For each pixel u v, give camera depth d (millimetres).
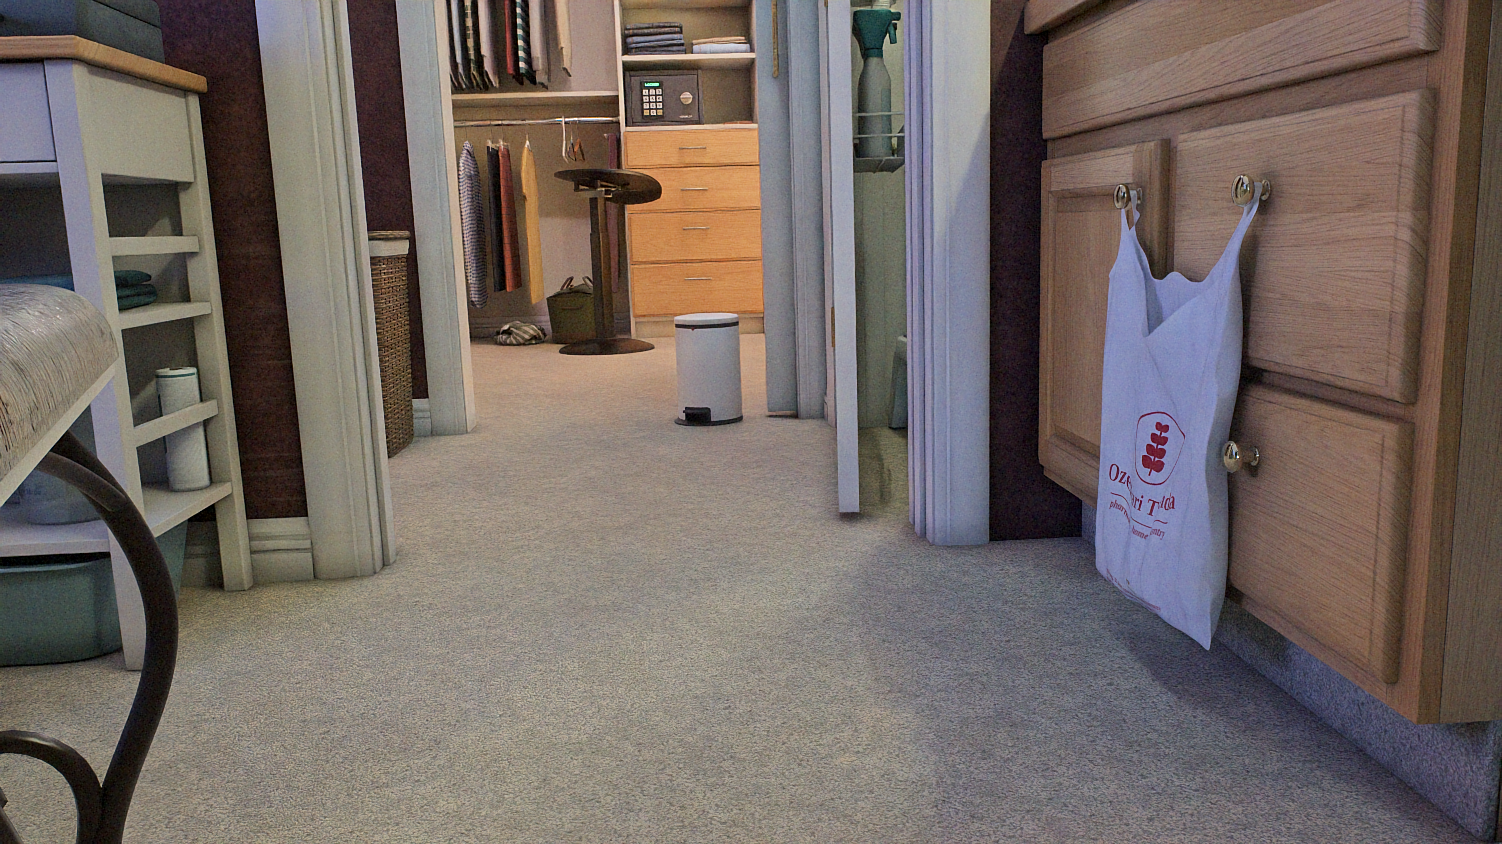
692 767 1077
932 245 1709
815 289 2915
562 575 1691
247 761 1120
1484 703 886
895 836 945
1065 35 1556
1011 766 1059
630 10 5421
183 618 1553
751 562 1725
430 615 1532
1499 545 864
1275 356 1033
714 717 1185
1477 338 835
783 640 1398
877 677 1275
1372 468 895
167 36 1580
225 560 1655
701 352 2903
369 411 1728
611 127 5505
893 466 2365
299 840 970
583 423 3015
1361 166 891
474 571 1725
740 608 1520
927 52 1666
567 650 1388
